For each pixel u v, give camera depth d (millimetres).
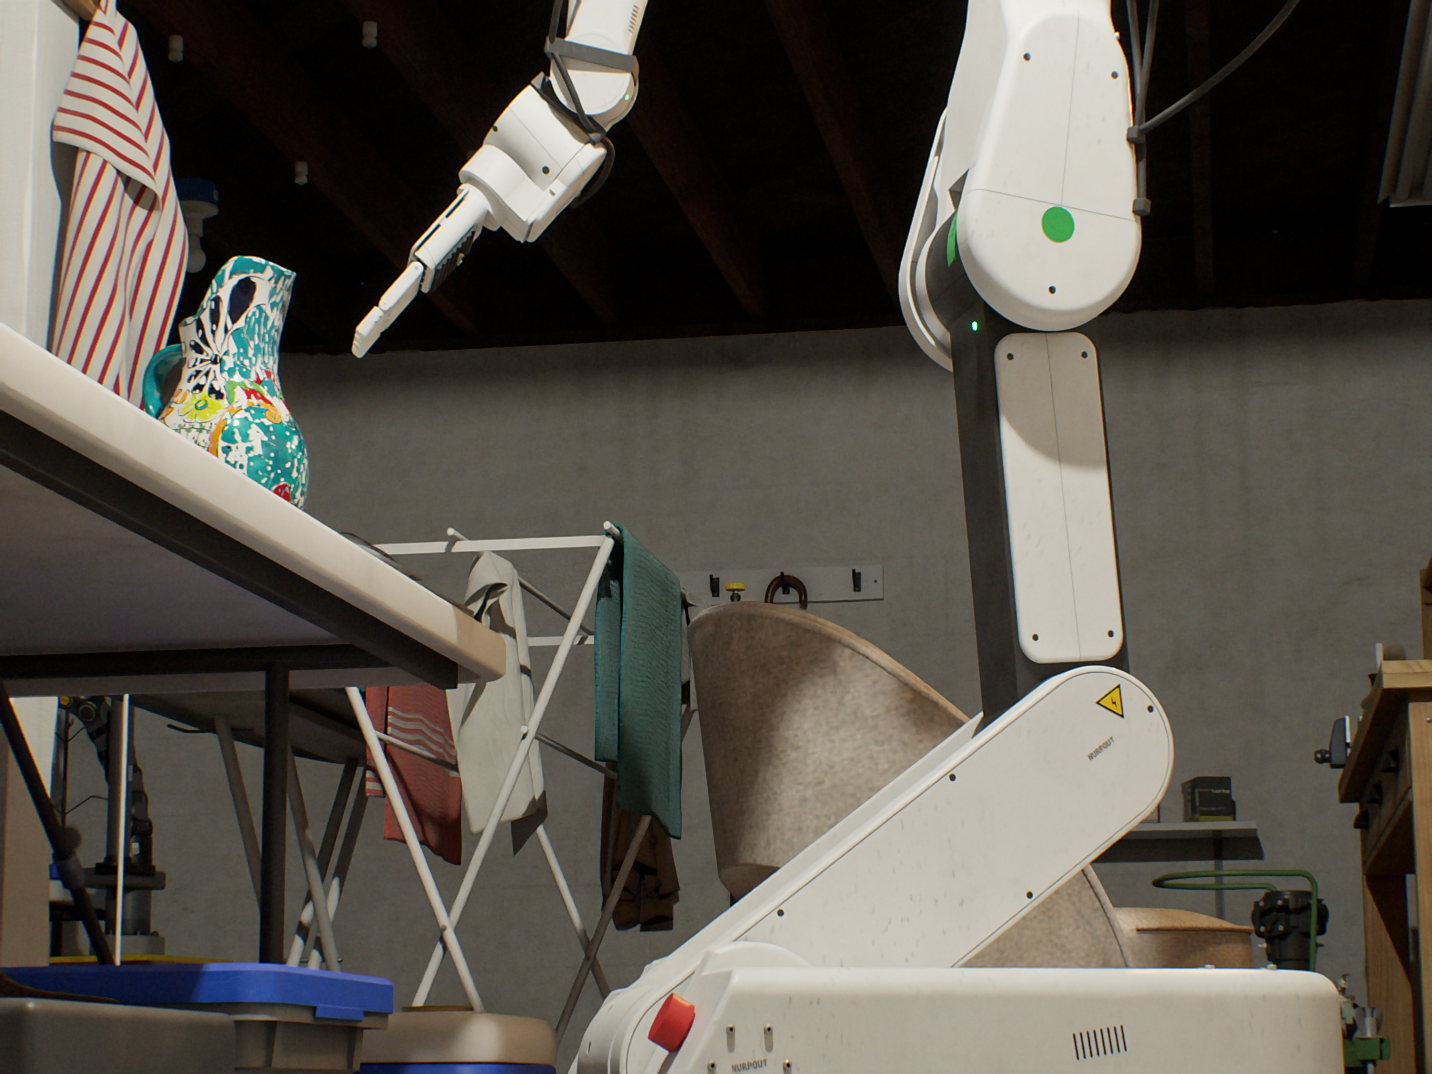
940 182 2611
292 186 7326
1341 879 7304
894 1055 2107
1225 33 6306
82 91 3457
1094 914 3499
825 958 2274
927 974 2132
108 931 6253
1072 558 2424
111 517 2183
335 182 6682
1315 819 7342
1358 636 7403
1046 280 2405
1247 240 7757
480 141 6418
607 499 7826
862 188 6721
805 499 7726
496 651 3087
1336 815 7334
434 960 3741
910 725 3456
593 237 7576
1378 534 7440
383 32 5713
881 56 6434
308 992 2585
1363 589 7422
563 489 7853
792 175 7263
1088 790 2348
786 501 7735
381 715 4291
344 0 5545
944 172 2602
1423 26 5072
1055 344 2455
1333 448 7500
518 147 2723
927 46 6374
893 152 7090
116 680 3212
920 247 2619
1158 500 7557
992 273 2397
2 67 3447
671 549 7769
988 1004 2131
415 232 7350
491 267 8050
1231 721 7422
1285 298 7610
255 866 4445
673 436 7824
